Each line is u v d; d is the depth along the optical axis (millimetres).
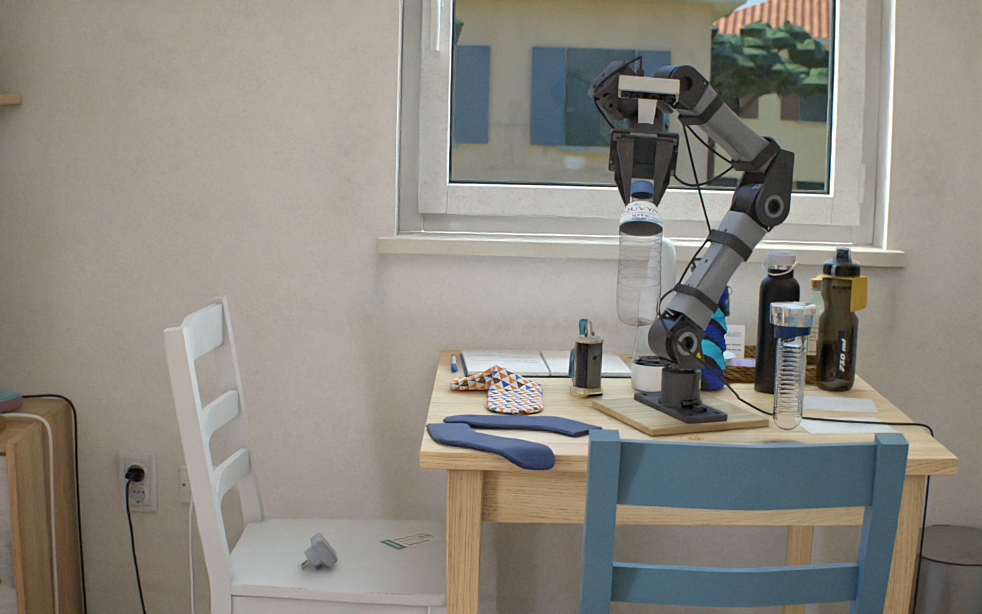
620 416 2232
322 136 2767
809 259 2769
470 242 2768
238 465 2532
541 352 2747
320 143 2769
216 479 2376
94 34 2737
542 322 2821
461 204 2864
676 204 2861
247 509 2608
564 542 2890
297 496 2879
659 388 2451
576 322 2820
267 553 2435
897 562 2083
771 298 2432
